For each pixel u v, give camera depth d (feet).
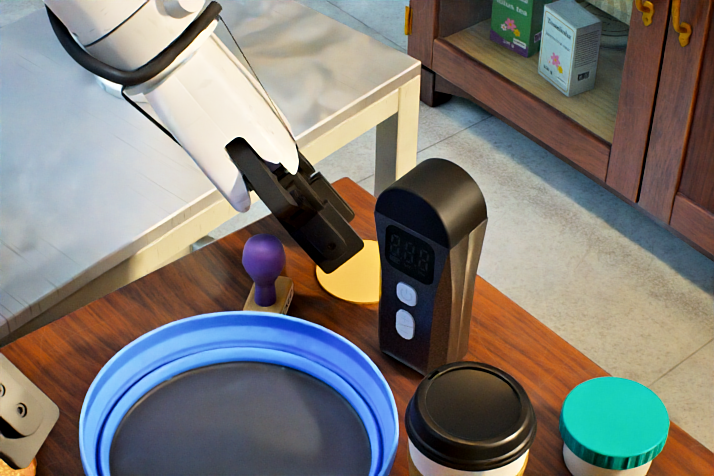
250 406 2.672
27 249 3.714
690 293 6.629
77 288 3.661
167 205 3.871
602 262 6.799
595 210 7.115
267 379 2.737
